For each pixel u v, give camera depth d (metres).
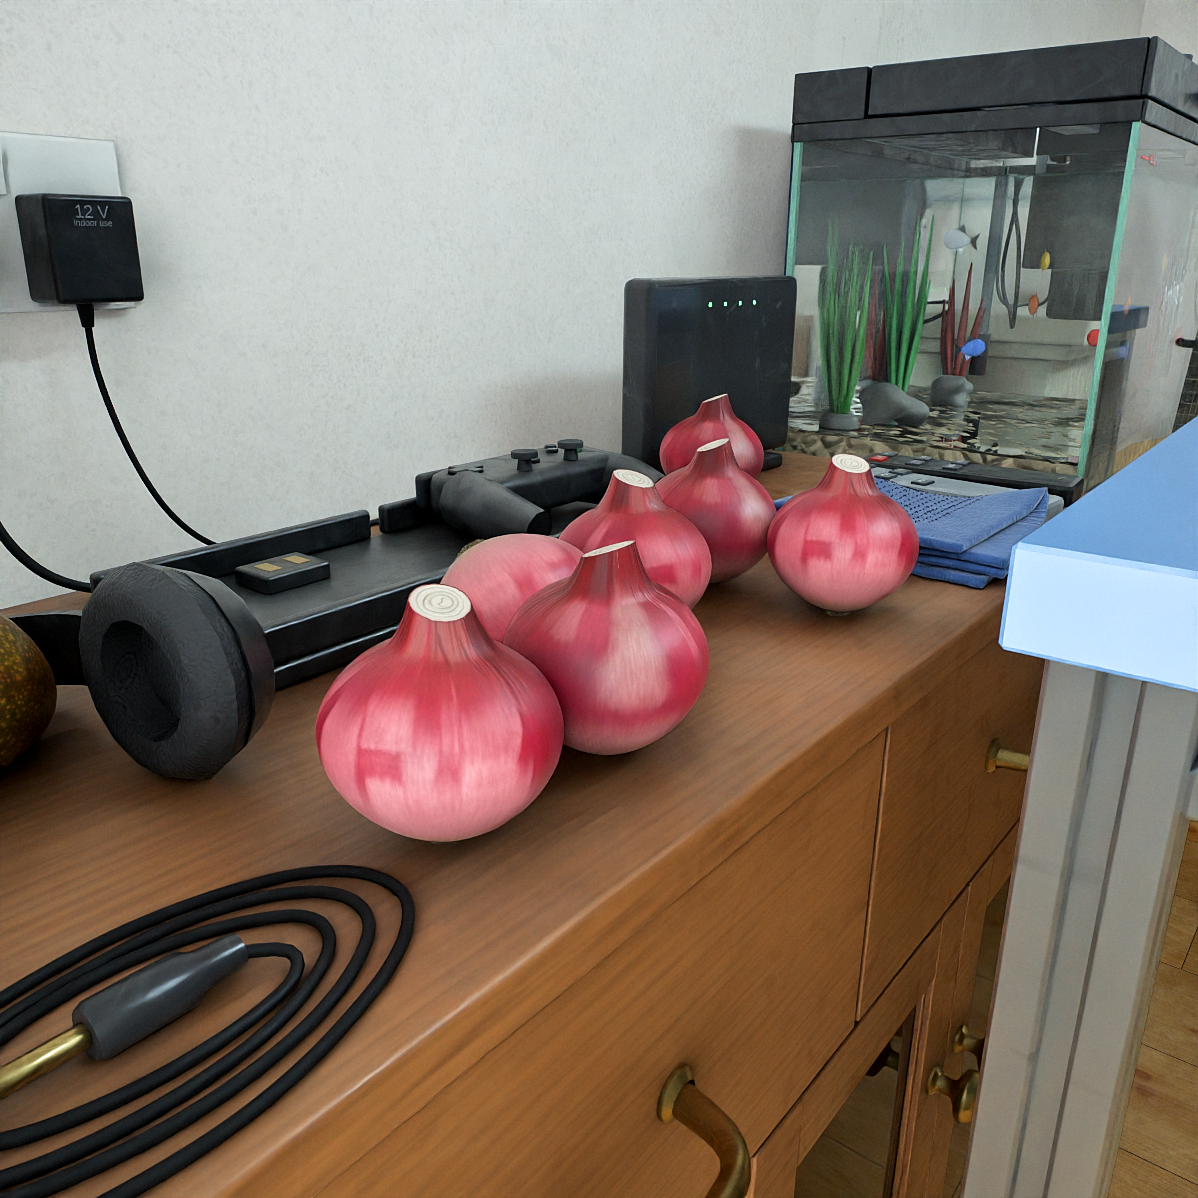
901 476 0.787
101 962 0.270
